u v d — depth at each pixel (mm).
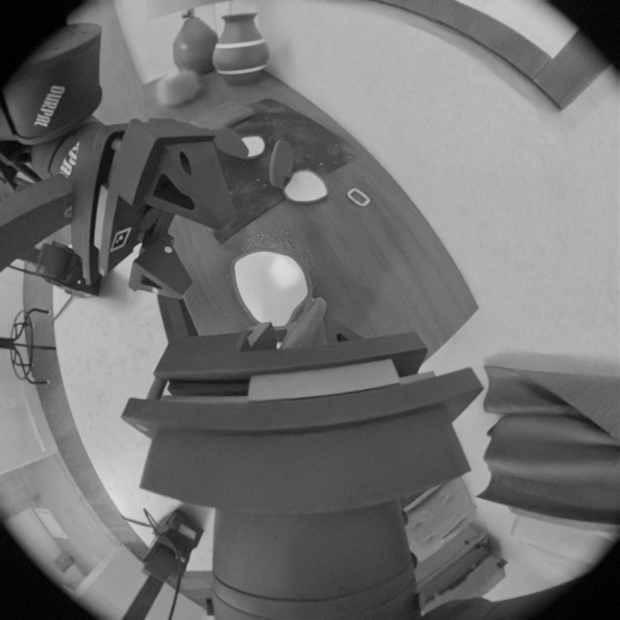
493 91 105
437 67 133
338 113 341
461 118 166
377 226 293
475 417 428
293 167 294
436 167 252
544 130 86
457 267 304
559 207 120
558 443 134
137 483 288
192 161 65
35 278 774
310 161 302
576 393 119
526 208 162
